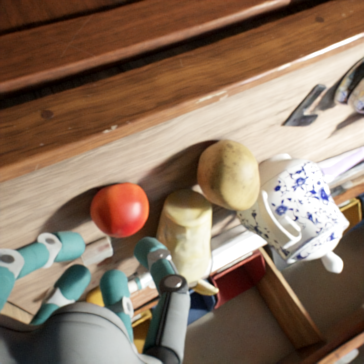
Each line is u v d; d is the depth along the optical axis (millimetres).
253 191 358
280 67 293
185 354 902
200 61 291
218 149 334
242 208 368
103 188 321
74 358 116
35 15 330
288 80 346
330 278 1024
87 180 309
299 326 834
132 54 310
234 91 284
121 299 240
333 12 332
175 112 266
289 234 395
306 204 436
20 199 285
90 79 303
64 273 244
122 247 472
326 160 609
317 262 1048
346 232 1032
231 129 366
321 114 453
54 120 250
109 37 309
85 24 317
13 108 254
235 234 651
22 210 298
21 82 279
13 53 291
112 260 489
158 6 336
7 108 281
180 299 188
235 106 335
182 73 282
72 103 260
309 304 981
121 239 449
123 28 316
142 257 237
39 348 120
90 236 398
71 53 295
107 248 405
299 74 348
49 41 302
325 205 442
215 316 954
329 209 441
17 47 296
